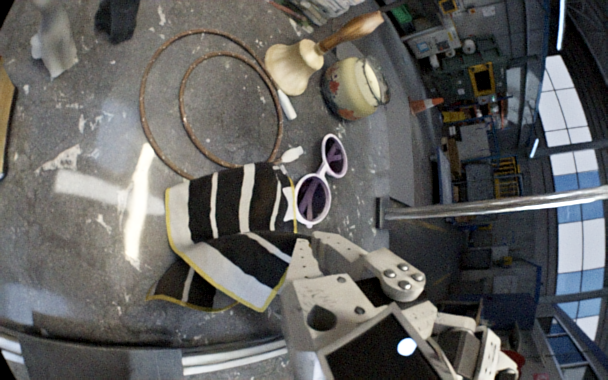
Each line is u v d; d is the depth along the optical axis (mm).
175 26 186
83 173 122
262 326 243
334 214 365
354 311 85
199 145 207
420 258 2832
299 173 316
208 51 220
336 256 143
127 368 105
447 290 4379
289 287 98
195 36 206
